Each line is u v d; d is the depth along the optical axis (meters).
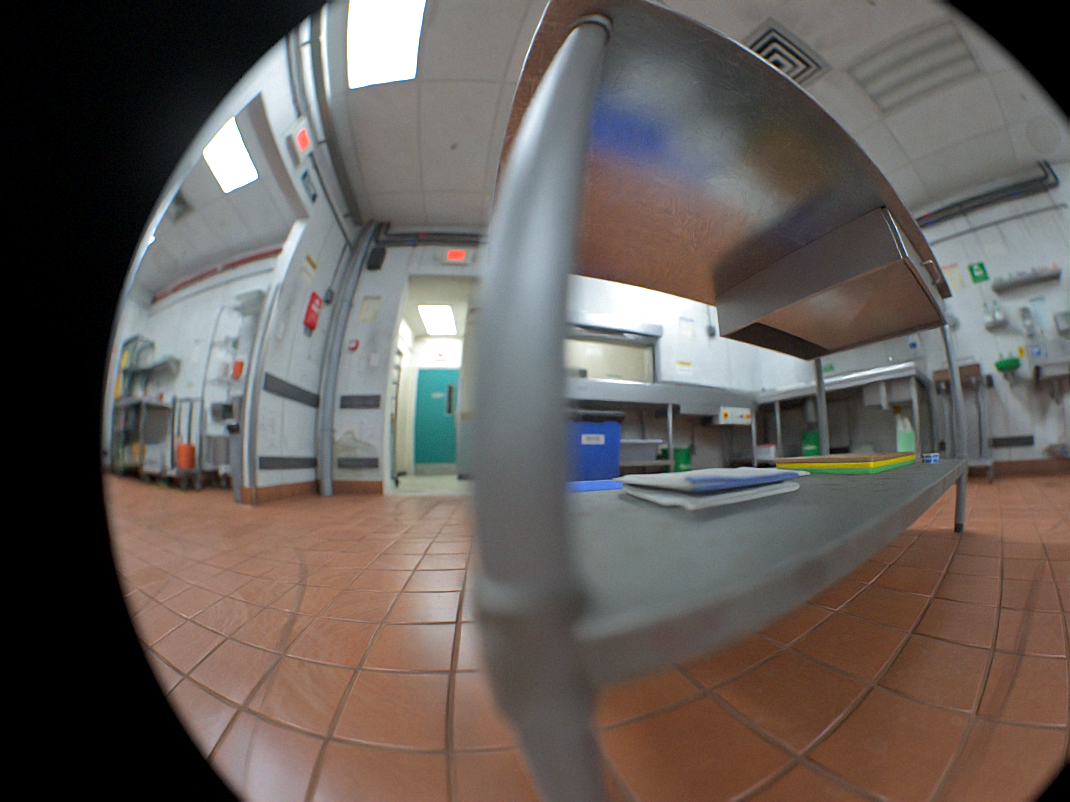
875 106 0.838
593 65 0.116
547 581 0.094
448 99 0.939
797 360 3.528
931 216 1.570
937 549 0.597
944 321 0.630
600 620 0.103
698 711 0.278
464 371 4.067
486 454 0.092
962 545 0.556
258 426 0.951
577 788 0.086
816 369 1.240
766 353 3.991
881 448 2.560
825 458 0.681
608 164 0.430
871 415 2.663
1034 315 0.911
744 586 0.132
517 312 0.094
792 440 3.646
